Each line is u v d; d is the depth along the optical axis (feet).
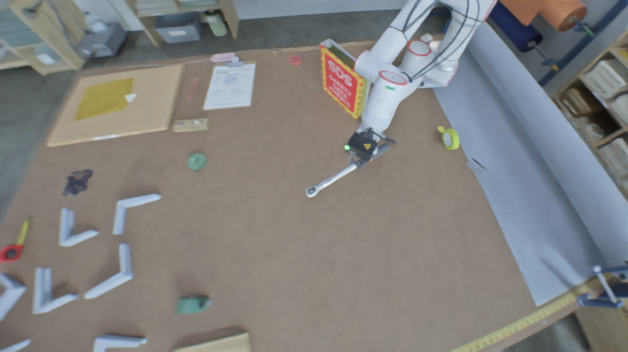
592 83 4.684
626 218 2.224
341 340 2.079
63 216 2.288
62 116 3.099
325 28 9.589
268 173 3.030
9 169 4.972
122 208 2.531
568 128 2.900
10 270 1.961
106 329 1.856
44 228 2.269
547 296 2.391
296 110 3.665
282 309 2.189
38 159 2.730
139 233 2.429
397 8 10.947
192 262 2.340
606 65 4.373
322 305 2.245
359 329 2.146
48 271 2.026
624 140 4.276
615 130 5.050
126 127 3.128
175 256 2.350
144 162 2.929
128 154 2.964
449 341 2.124
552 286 2.455
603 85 4.474
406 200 2.978
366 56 2.275
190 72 3.936
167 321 1.994
